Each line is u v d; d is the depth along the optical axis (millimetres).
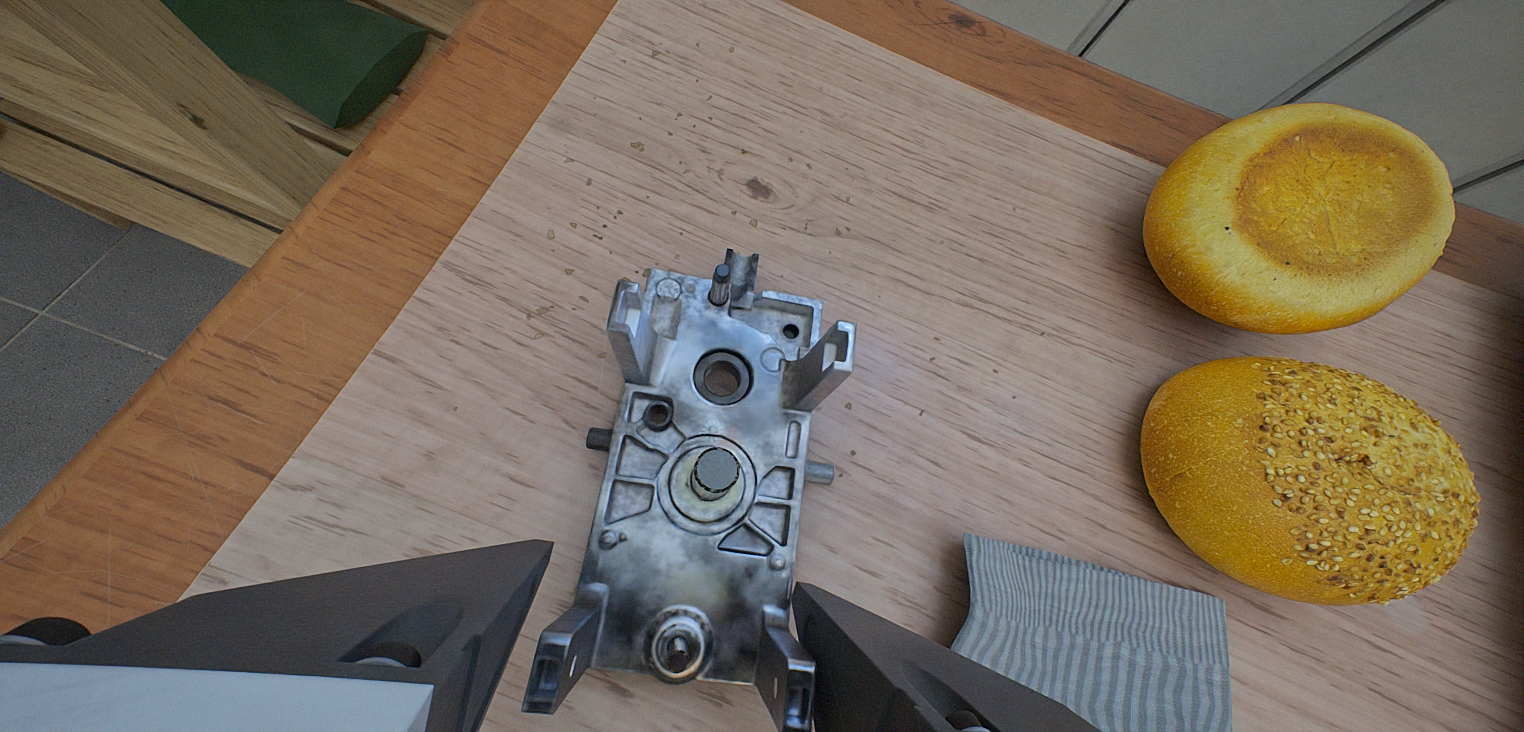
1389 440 137
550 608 132
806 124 186
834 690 93
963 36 209
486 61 175
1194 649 147
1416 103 300
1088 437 167
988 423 164
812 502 149
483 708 82
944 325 171
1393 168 158
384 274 151
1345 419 138
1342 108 164
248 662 51
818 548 146
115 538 126
